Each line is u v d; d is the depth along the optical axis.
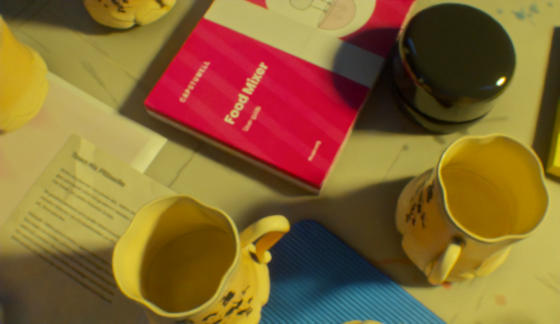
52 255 0.391
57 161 0.419
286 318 0.372
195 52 0.435
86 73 0.449
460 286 0.386
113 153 0.422
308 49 0.436
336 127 0.411
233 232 0.300
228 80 0.425
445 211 0.309
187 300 0.369
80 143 0.424
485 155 0.351
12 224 0.399
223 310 0.307
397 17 0.450
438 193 0.319
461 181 0.400
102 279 0.385
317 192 0.408
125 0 0.425
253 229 0.305
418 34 0.391
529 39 0.466
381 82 0.448
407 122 0.434
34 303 0.377
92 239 0.396
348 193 0.412
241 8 0.451
